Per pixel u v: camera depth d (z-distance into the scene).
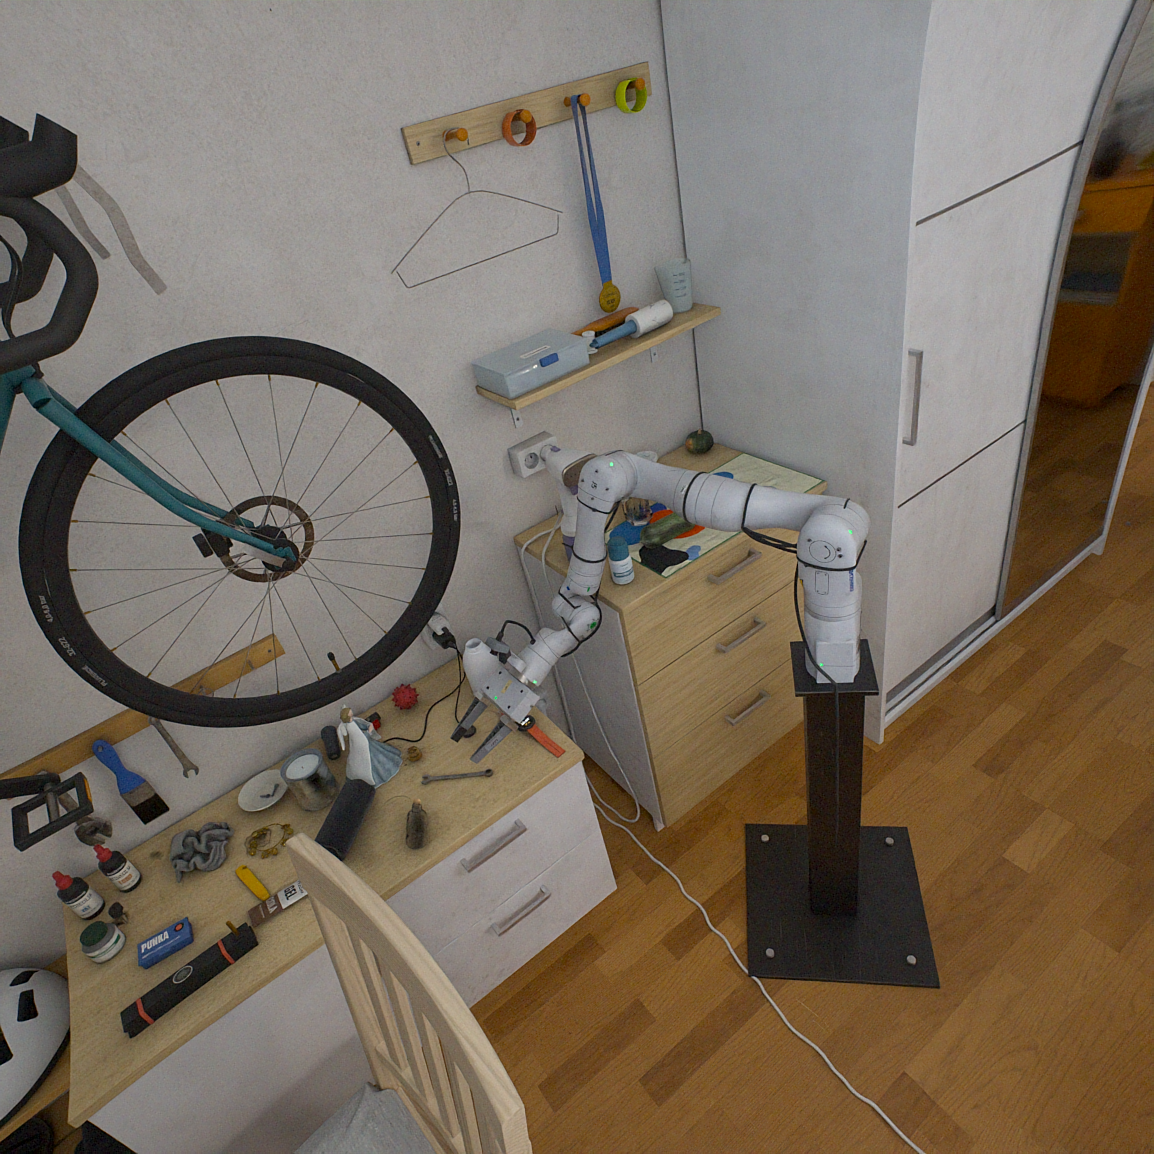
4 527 1.269
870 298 1.492
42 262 1.115
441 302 1.550
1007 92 1.422
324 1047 1.479
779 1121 1.498
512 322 1.659
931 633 2.158
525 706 1.507
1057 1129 1.438
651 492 1.398
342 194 1.367
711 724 1.933
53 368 1.223
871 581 1.868
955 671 2.328
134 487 1.357
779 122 1.465
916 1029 1.579
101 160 1.164
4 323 0.989
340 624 1.704
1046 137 1.546
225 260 1.302
